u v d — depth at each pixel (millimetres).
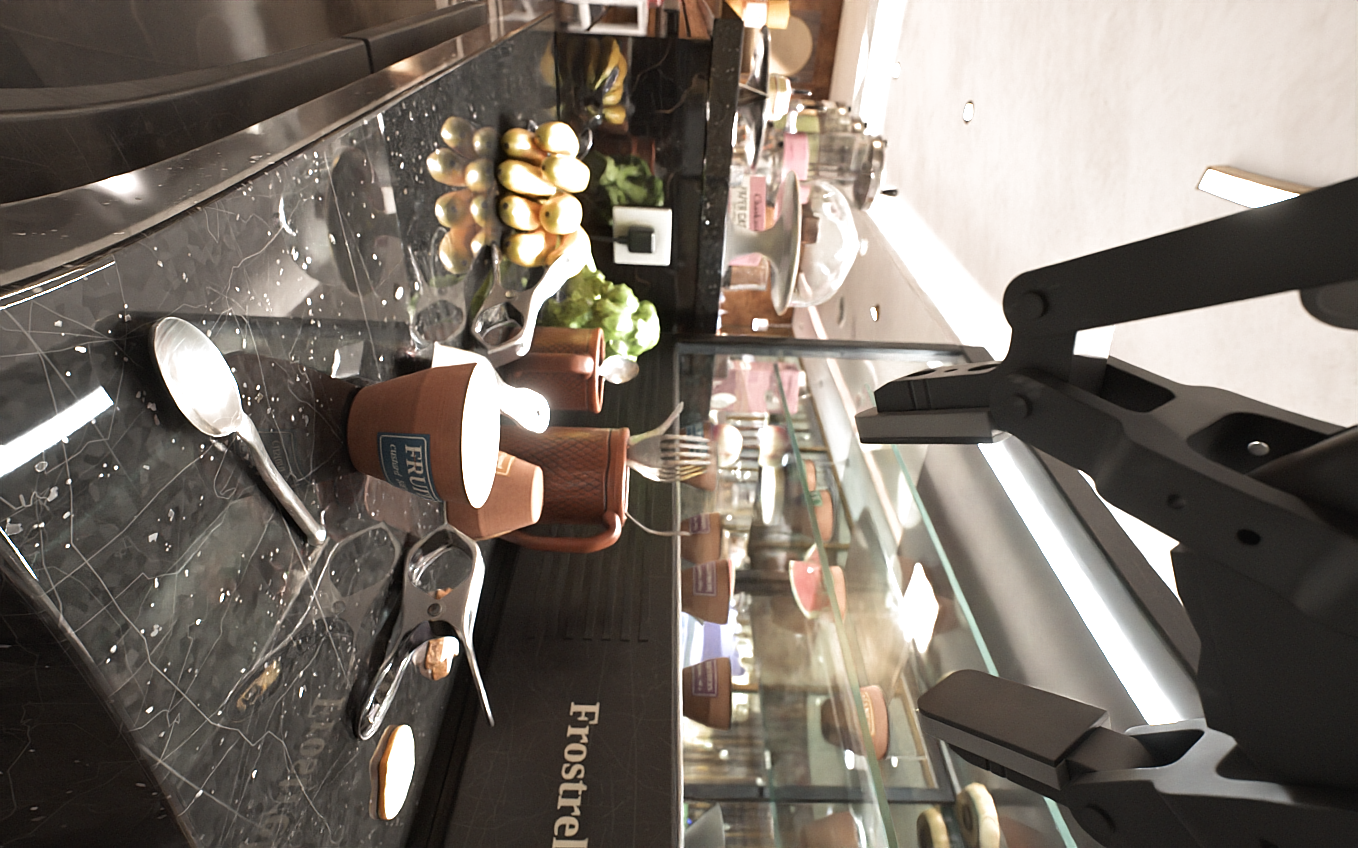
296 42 708
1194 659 631
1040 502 865
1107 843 142
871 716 729
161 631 217
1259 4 2397
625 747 535
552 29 889
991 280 4008
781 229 1159
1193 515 108
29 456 174
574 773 516
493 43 597
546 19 843
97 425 190
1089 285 116
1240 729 118
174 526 219
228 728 253
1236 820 117
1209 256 102
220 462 241
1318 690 109
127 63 530
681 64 932
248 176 256
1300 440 120
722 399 1442
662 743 539
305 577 304
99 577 193
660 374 997
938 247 4794
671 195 1025
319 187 303
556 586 661
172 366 213
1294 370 2122
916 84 5324
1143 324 2730
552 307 771
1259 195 2193
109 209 218
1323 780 113
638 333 800
